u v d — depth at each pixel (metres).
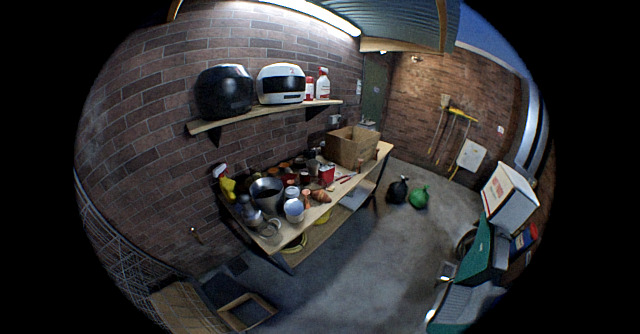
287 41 0.618
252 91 0.484
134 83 0.172
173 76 0.323
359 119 1.820
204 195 0.715
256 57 0.569
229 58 0.472
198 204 0.696
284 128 0.989
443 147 2.160
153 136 0.378
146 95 0.262
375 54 1.405
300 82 0.590
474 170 1.667
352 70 1.229
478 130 1.473
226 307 0.508
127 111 0.210
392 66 2.016
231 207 0.711
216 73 0.337
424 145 2.435
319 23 0.646
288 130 1.025
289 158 1.167
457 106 1.602
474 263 0.430
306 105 0.720
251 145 0.850
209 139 0.627
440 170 2.381
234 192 0.719
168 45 0.189
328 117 1.306
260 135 0.868
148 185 0.411
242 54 0.504
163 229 0.508
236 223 1.000
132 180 0.324
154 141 0.390
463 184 2.065
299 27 0.587
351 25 0.723
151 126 0.352
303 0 0.347
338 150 1.057
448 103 1.643
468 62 0.920
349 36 0.924
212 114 0.421
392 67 2.029
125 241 0.213
